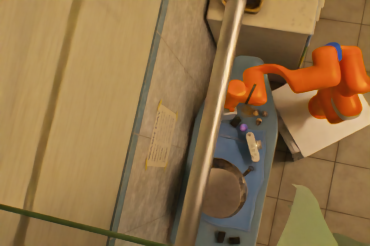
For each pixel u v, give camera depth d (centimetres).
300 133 210.7
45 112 73.7
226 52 54.6
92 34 85.3
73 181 90.2
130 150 121.1
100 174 104.5
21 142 68.3
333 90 172.0
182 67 163.3
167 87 147.3
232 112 167.0
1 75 60.1
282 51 208.0
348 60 152.4
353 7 277.9
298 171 272.4
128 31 103.9
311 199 54.5
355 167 267.1
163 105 146.9
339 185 267.4
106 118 101.1
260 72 157.0
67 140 83.8
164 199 178.6
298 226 41.4
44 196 79.2
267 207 273.1
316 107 197.6
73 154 87.6
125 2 98.5
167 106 152.6
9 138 64.9
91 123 93.3
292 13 176.0
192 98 194.6
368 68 272.3
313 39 279.9
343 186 267.0
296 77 149.8
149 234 164.5
